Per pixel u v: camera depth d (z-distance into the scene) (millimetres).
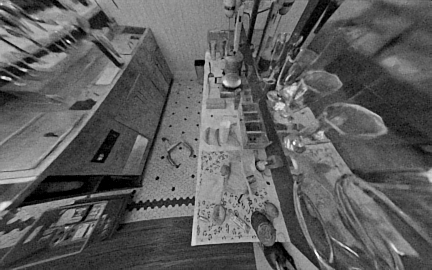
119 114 1140
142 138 1458
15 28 859
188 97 2276
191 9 1600
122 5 1600
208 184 647
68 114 907
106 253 1186
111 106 1082
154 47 1848
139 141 1409
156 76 1820
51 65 1051
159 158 1632
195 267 1121
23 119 878
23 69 977
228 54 992
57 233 1165
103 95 1036
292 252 555
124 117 1193
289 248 575
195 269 1116
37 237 1084
